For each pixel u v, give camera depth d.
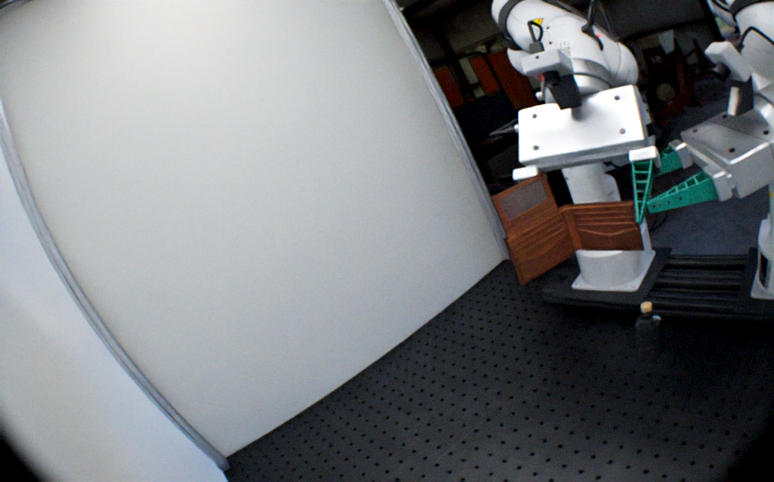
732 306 0.411
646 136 0.312
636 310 0.559
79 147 0.493
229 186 0.632
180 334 0.570
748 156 0.205
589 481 0.317
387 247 0.791
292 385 0.667
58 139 0.472
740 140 0.227
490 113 3.937
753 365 0.322
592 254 0.610
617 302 0.568
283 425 0.642
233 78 0.637
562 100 0.341
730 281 0.457
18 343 0.216
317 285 0.708
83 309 0.469
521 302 0.760
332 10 0.745
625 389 0.428
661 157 0.329
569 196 2.848
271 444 0.597
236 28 0.638
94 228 0.506
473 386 0.582
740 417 0.269
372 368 0.742
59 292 0.414
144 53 0.549
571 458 0.364
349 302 0.741
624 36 7.026
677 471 0.262
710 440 0.271
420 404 0.591
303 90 0.708
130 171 0.542
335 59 0.746
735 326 0.402
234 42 0.637
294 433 0.610
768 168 0.200
